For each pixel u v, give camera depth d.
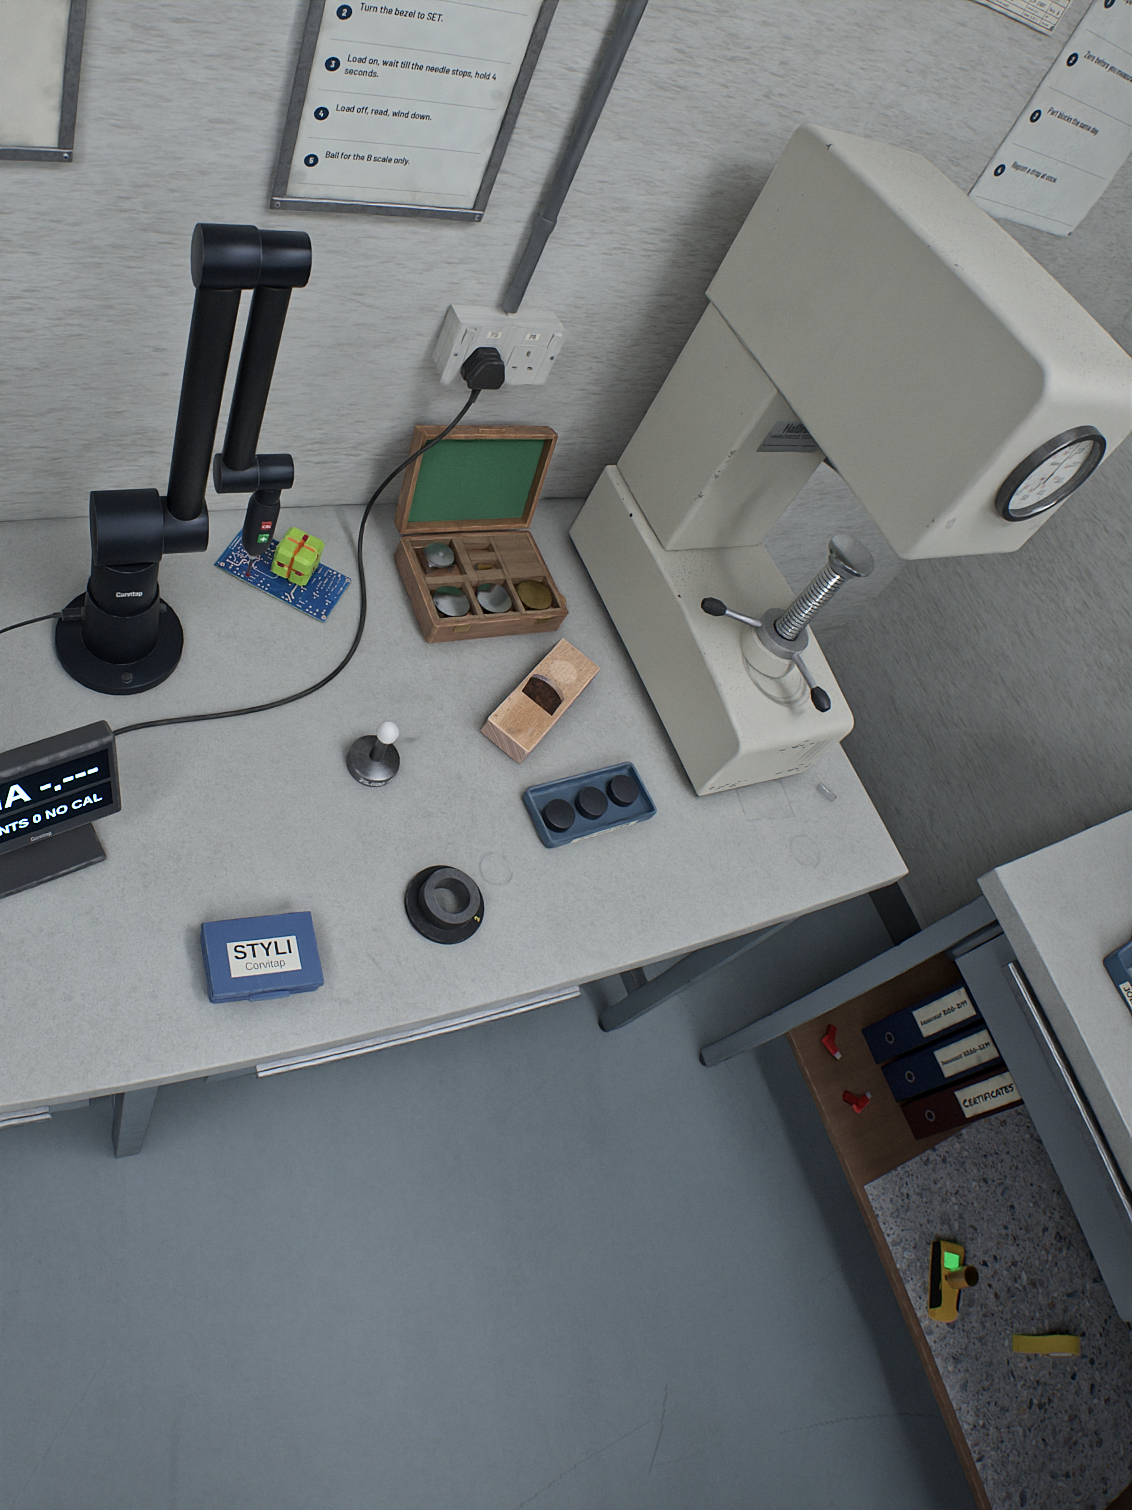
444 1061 1.736
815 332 0.947
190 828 1.003
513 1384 1.396
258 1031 0.890
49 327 0.986
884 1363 1.518
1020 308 0.765
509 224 1.052
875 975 1.423
